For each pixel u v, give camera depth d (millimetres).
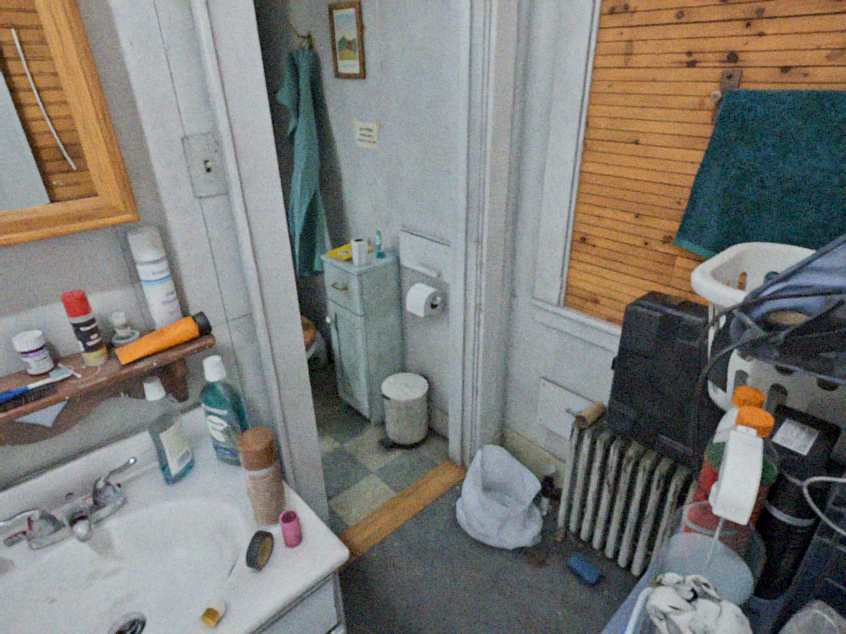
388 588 1672
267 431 897
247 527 948
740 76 1145
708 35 1170
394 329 2273
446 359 2142
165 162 941
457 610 1602
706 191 1209
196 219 1012
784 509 595
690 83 1227
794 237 1110
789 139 1064
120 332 947
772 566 631
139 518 989
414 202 1965
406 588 1671
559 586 1667
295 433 1346
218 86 932
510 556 1768
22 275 852
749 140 1113
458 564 1744
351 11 1865
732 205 1173
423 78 1724
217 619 788
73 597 924
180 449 1041
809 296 662
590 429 1562
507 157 1570
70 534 941
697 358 721
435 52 1650
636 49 1290
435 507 1963
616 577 1693
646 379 1405
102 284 936
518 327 1899
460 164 1588
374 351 2232
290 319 1217
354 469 2151
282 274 1162
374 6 1784
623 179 1421
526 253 1757
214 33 910
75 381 855
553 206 1593
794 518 592
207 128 971
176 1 874
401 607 1614
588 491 1725
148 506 998
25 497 947
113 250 930
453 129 1579
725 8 1132
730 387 934
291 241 2837
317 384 2713
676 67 1247
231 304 1122
